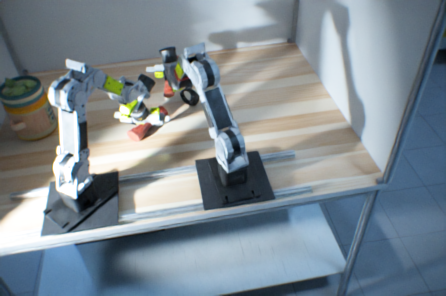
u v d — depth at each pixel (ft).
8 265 6.971
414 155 8.620
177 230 6.487
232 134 4.081
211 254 6.137
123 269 5.999
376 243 7.043
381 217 7.450
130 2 6.002
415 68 3.682
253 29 6.642
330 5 5.278
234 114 5.458
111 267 6.031
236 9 6.365
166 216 4.217
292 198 4.338
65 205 4.220
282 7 6.481
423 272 6.605
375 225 7.323
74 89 3.594
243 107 5.567
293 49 6.701
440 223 7.306
